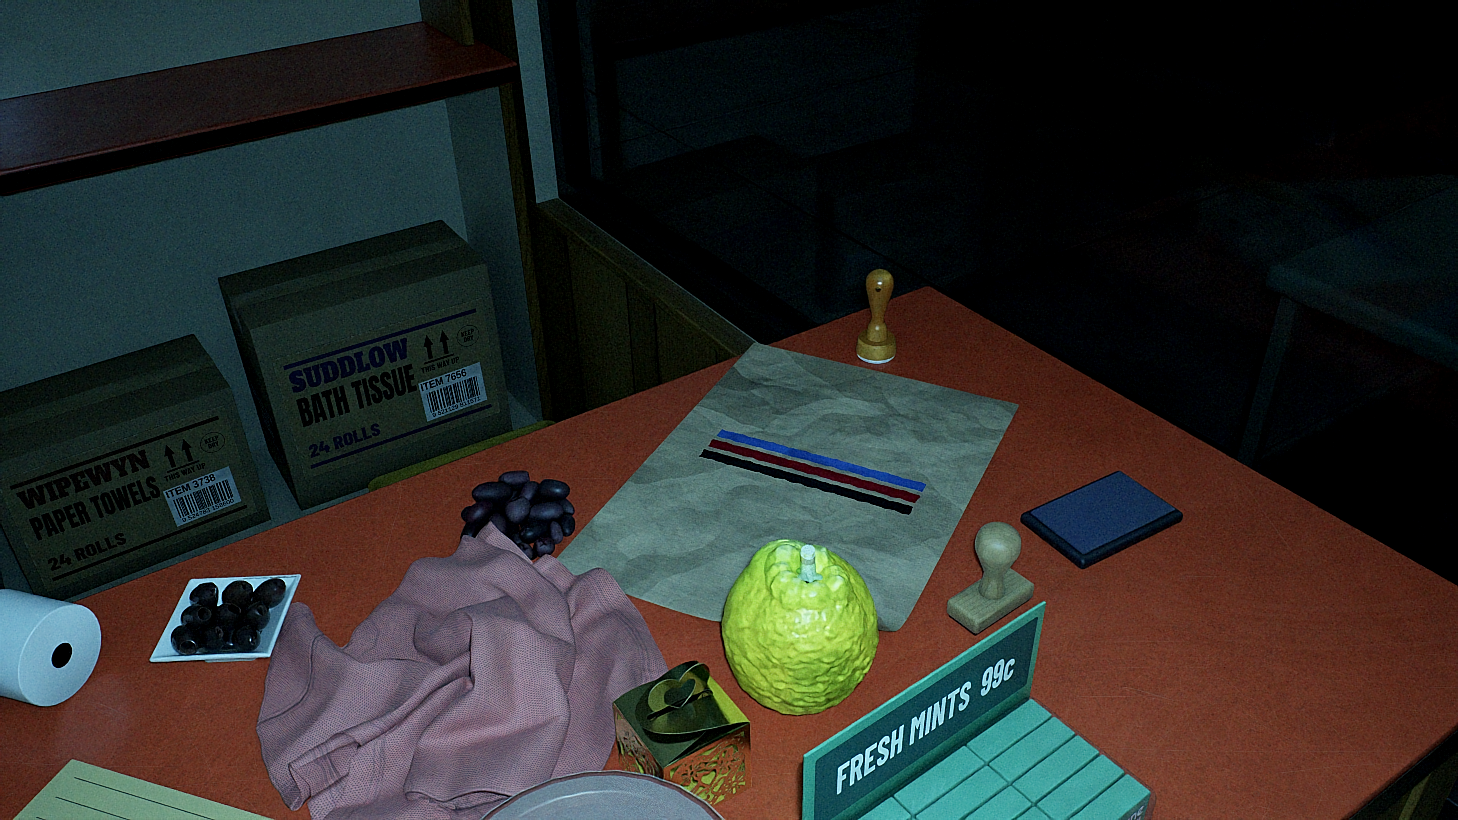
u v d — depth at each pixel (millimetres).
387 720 730
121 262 2096
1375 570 877
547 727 730
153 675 813
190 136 1751
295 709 781
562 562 899
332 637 840
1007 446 1015
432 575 853
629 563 898
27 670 757
